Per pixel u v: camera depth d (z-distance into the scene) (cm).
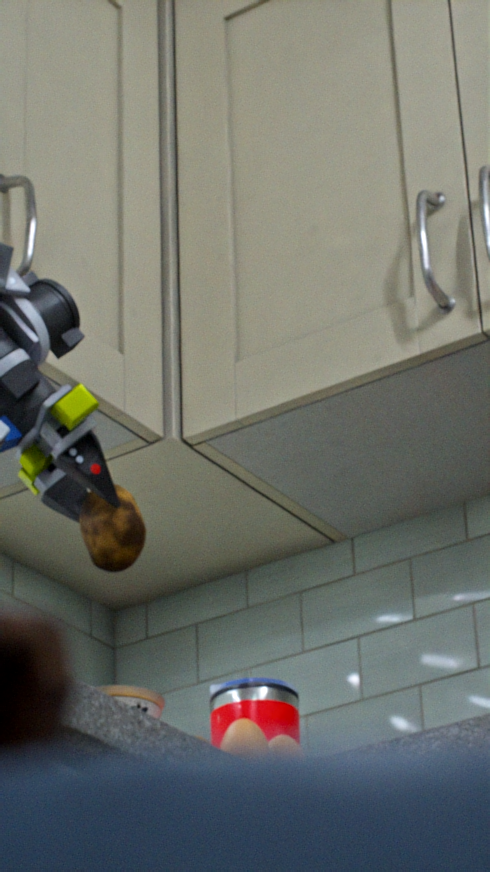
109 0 245.3
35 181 220.0
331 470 232.8
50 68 229.6
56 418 164.7
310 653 244.9
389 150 226.0
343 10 238.7
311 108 235.3
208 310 230.9
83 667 255.5
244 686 195.4
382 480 235.4
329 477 234.3
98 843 19.1
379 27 234.3
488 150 217.0
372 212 223.9
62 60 232.3
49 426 164.6
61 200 223.3
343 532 246.7
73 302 175.4
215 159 239.8
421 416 222.7
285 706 195.6
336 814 18.8
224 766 19.5
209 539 247.1
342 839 18.6
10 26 223.5
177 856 18.8
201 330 230.3
